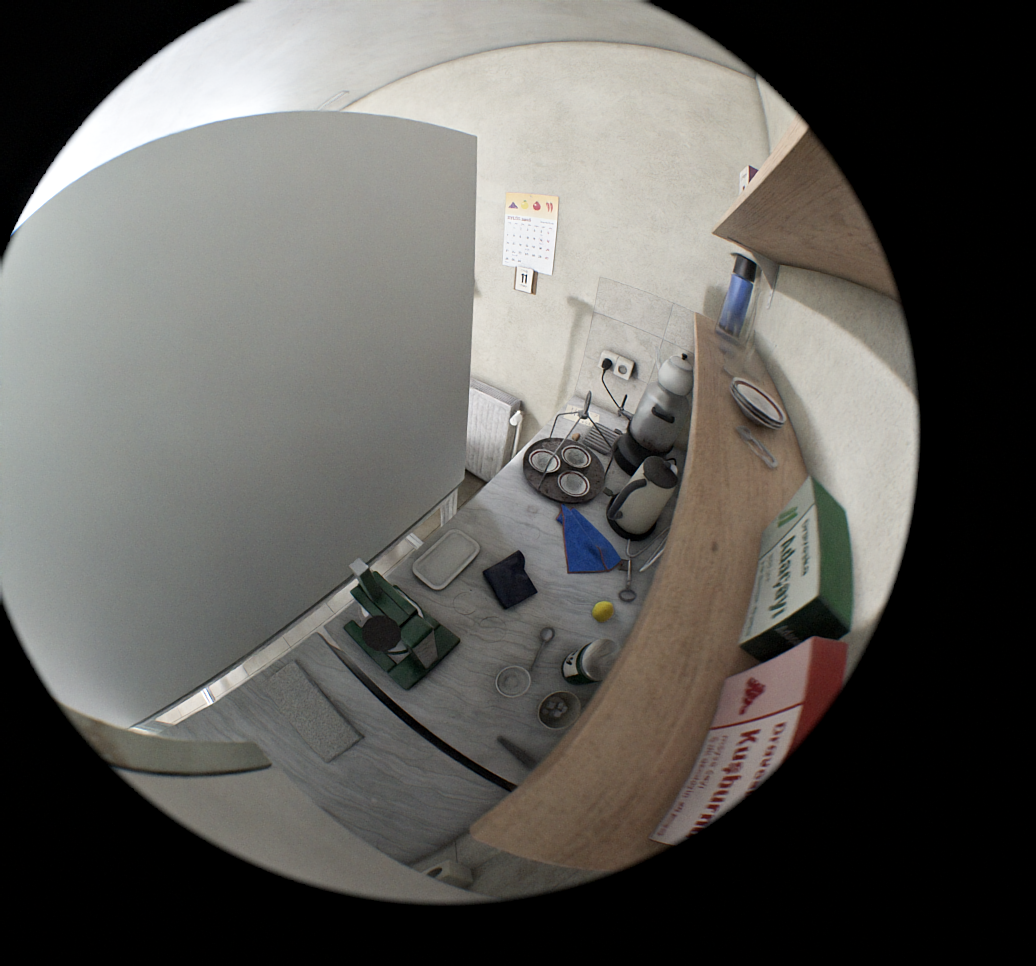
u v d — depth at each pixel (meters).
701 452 0.224
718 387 0.323
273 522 0.455
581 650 0.457
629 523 0.735
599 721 0.084
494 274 1.275
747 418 0.267
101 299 0.136
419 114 0.939
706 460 0.215
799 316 0.255
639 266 0.829
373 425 0.552
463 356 0.670
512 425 1.575
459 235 0.485
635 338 0.986
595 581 0.668
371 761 0.338
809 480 0.098
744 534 0.150
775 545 0.114
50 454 0.116
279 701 0.412
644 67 0.260
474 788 0.289
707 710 0.065
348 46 0.408
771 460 0.207
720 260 0.592
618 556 0.703
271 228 0.259
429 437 0.711
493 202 1.062
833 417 0.141
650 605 0.132
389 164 0.314
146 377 0.218
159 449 0.258
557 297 1.133
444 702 0.463
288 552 0.509
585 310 1.078
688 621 0.115
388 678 0.503
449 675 0.513
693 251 0.651
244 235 0.240
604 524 0.801
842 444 0.114
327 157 0.250
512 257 1.164
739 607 0.109
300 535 0.518
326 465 0.503
